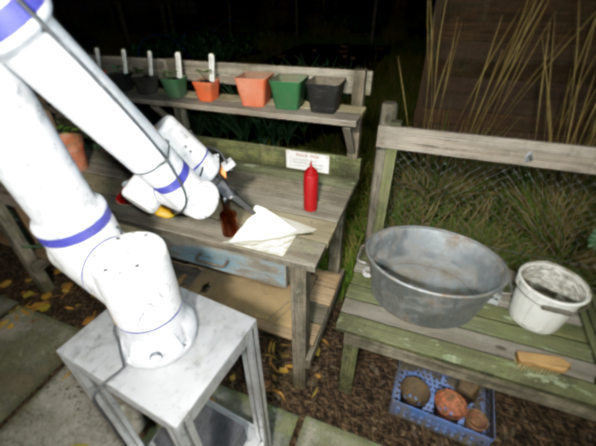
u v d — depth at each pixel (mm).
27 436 1468
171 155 722
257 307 1682
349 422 1490
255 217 1166
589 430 1445
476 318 1322
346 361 1454
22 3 425
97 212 750
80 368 829
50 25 481
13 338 1881
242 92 1353
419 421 1486
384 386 1619
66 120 2052
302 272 1175
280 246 1168
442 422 1391
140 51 8314
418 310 1222
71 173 692
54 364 1746
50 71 498
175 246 1324
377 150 1535
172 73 1600
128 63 1715
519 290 1256
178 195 781
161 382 781
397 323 1310
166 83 1476
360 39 10094
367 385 1625
